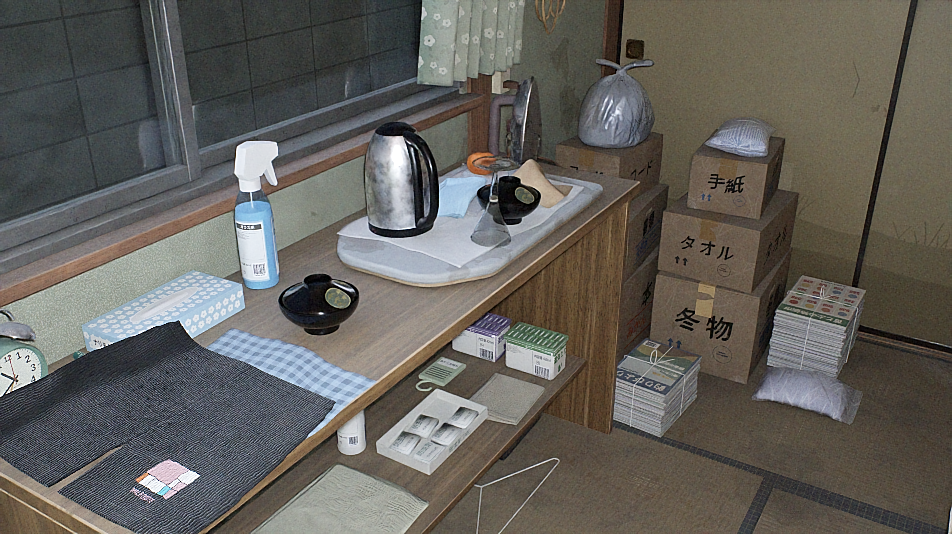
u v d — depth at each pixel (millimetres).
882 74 2541
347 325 1414
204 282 1454
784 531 2025
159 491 1033
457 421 2007
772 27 2654
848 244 2778
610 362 2273
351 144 1783
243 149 1437
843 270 2818
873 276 2800
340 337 1378
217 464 1079
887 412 2466
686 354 2488
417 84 2087
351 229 1698
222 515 1032
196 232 1518
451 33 1957
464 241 1646
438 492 1820
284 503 1788
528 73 2451
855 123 2631
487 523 2050
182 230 1426
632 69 2944
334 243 1719
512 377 2228
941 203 2611
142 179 1429
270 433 1138
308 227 1776
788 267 2814
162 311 1361
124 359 1265
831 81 2622
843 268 2815
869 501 2120
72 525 1010
